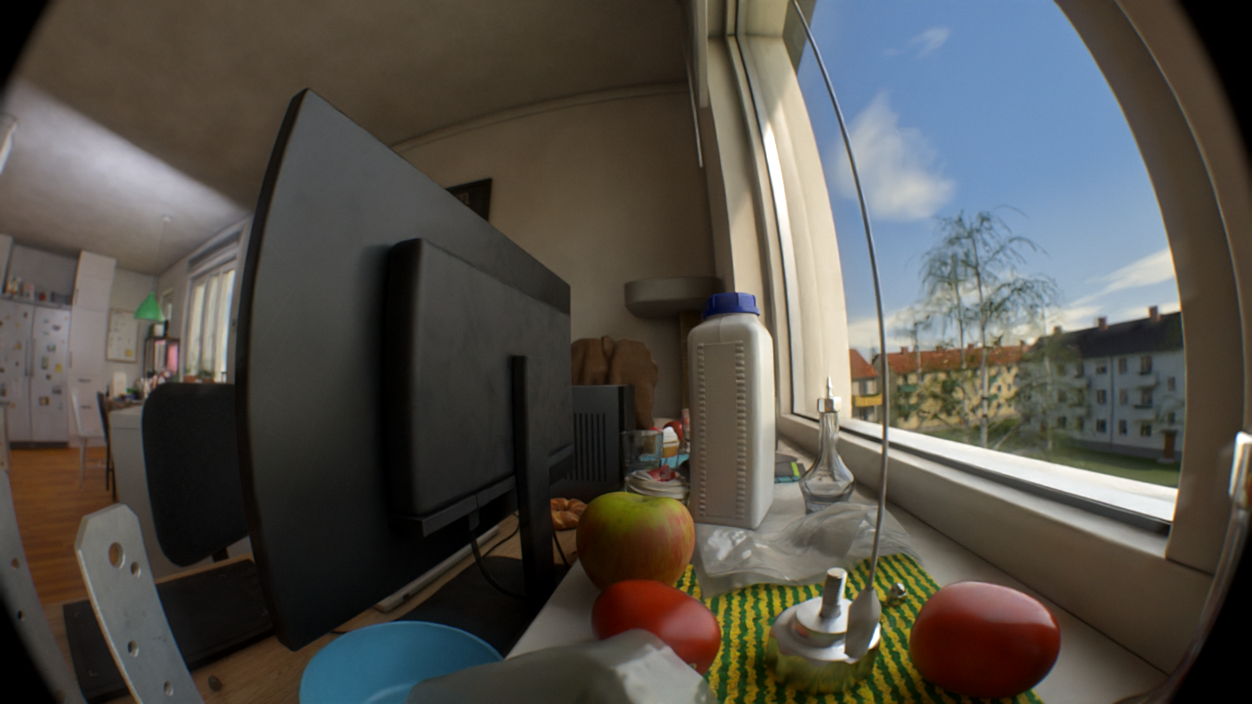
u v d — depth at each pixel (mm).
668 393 1570
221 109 1152
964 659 68
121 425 569
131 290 2626
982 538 170
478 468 289
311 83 1278
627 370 1055
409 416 221
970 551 180
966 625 77
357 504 194
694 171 1632
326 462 176
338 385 192
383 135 1875
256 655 176
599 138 1738
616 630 126
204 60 798
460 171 1883
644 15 1235
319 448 172
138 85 635
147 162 1168
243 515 612
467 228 343
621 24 1288
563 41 1378
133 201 1430
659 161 1668
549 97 1774
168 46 587
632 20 1265
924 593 151
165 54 611
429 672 215
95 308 1838
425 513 220
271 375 145
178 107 952
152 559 557
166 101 860
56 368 1207
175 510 391
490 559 476
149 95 743
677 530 203
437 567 428
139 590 56
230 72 958
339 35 1057
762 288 955
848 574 199
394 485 219
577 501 702
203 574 243
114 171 1014
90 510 775
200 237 2468
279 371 150
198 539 436
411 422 221
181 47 644
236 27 745
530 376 367
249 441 128
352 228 202
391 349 227
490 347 323
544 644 164
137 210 1563
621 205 1682
